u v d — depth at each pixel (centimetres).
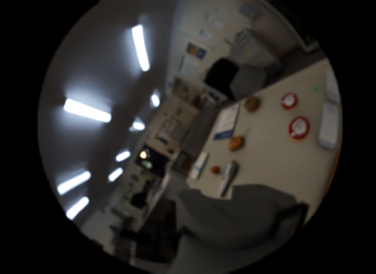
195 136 408.8
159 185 172.2
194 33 168.0
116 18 36.8
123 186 481.6
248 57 116.5
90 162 140.4
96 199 168.3
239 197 7.7
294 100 20.7
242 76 70.5
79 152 94.7
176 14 119.0
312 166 7.2
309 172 7.4
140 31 93.0
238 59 132.4
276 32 59.7
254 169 28.9
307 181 6.6
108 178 283.4
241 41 96.8
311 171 6.8
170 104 658.7
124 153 408.4
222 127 72.3
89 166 136.3
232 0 45.3
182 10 104.6
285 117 24.9
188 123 674.0
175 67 333.1
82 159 105.9
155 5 60.3
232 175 37.7
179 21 140.1
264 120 36.6
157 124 617.8
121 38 79.0
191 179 70.3
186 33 175.1
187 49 229.7
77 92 60.5
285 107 25.3
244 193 7.1
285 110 25.8
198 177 62.3
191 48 220.9
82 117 89.9
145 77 248.7
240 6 52.5
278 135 25.7
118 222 179.1
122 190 451.9
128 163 526.4
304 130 13.9
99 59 70.6
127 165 521.9
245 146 41.1
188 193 7.4
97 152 169.4
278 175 18.0
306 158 10.6
